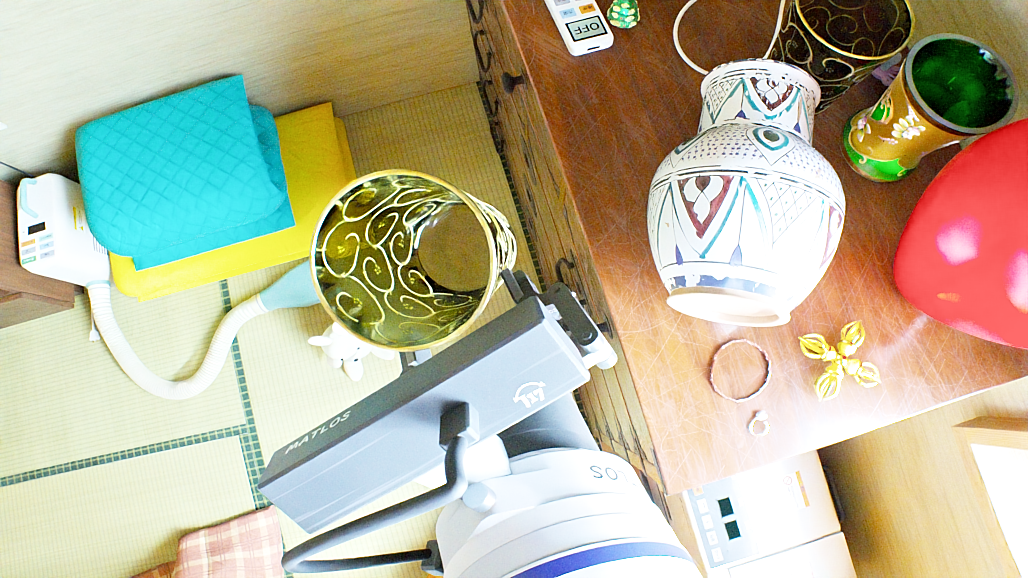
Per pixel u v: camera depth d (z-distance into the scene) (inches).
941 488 32.88
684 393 22.82
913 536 37.04
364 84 62.42
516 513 8.47
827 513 40.22
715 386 22.64
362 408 8.41
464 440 7.12
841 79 20.81
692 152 19.07
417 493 57.92
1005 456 26.72
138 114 49.74
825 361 22.80
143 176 48.18
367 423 7.87
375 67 59.87
